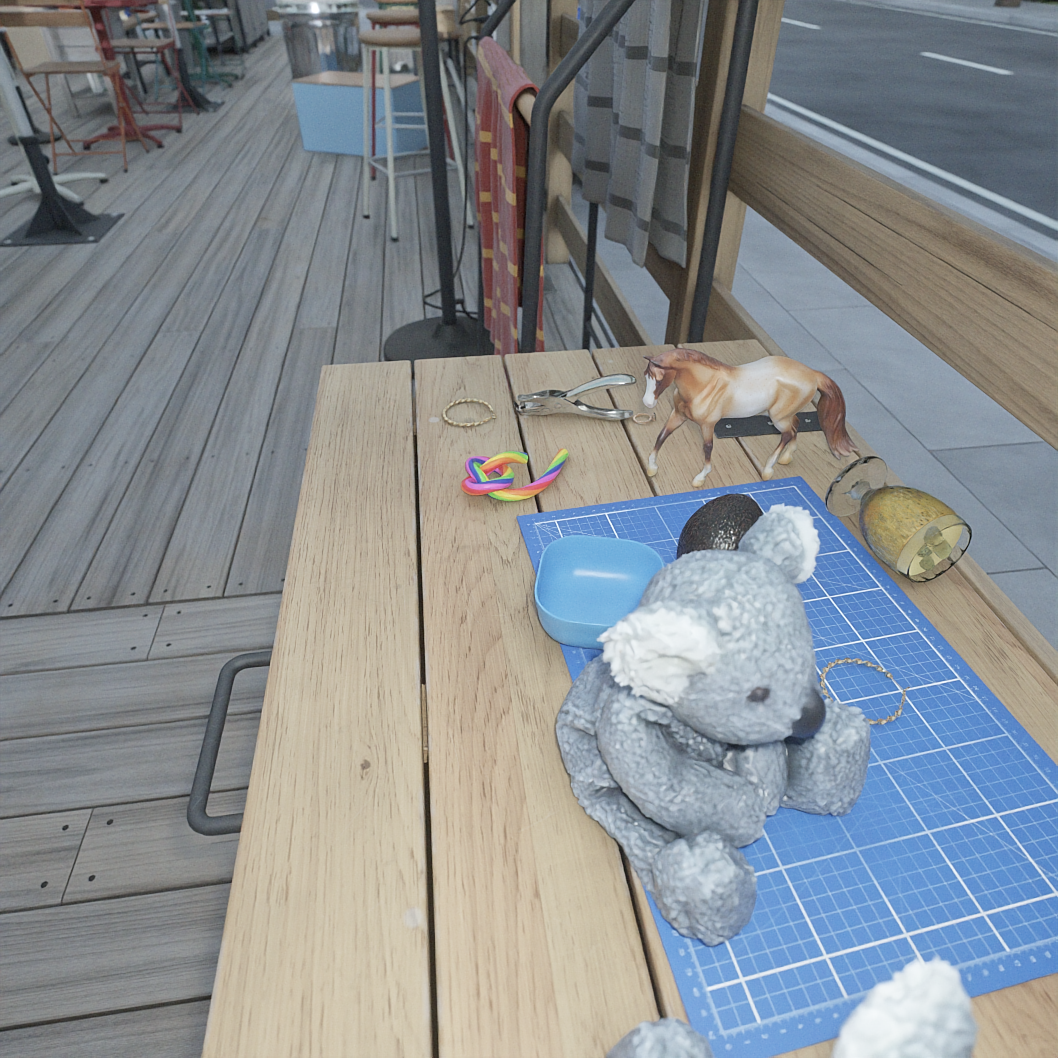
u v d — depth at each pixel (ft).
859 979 1.273
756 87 3.751
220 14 20.259
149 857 3.421
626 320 6.252
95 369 7.185
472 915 1.360
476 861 1.439
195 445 6.142
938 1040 0.683
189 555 5.065
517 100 3.425
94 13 13.425
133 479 5.760
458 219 10.943
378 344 7.645
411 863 1.435
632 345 6.131
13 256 9.631
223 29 24.572
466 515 2.287
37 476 5.784
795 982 1.269
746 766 1.426
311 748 1.635
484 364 3.080
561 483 2.421
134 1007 2.961
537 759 1.616
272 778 1.577
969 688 1.763
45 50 22.214
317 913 1.362
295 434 6.282
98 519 5.371
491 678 1.790
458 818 1.508
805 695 1.191
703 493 2.369
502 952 1.311
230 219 10.889
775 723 1.194
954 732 1.666
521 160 4.152
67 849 3.450
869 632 1.903
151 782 3.721
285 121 16.406
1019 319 2.064
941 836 1.475
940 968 0.761
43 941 3.137
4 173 12.872
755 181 3.616
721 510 1.872
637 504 2.322
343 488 2.394
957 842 1.465
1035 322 2.010
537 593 1.810
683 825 1.337
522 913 1.363
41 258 9.578
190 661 4.336
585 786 1.465
